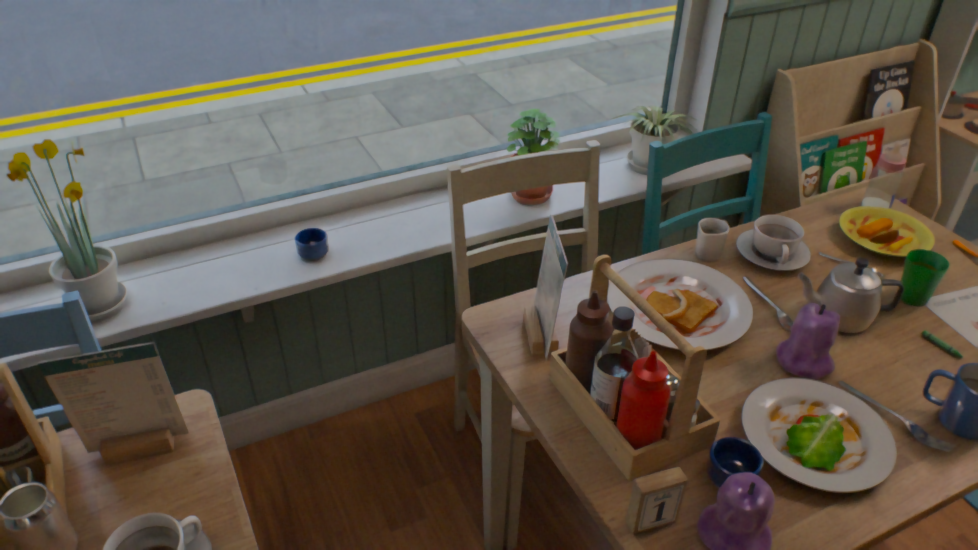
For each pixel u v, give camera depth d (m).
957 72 2.404
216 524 1.059
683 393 1.050
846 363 1.326
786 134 2.247
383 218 1.905
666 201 2.255
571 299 1.463
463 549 1.863
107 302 1.584
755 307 1.447
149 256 1.768
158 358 1.059
